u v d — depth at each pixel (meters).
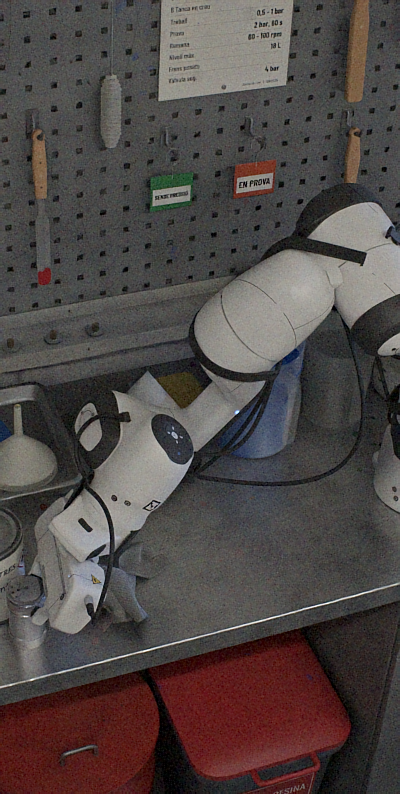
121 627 1.843
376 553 1.975
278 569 1.942
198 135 2.083
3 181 1.981
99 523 1.671
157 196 2.055
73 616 1.673
